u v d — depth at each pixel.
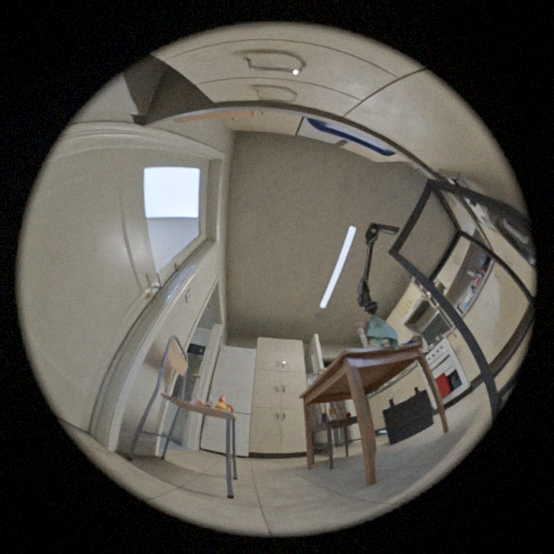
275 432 1.432
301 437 1.384
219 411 0.514
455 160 0.150
